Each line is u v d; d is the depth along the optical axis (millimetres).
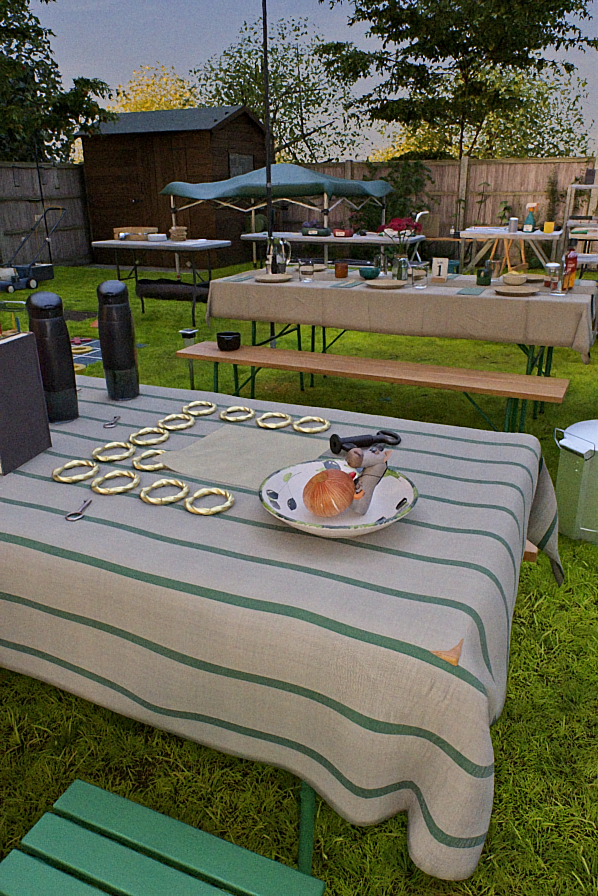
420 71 12025
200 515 983
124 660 877
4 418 1109
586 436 2313
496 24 9160
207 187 7962
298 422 1338
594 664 1789
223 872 794
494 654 806
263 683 770
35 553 899
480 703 684
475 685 686
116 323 1445
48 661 954
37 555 897
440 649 696
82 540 905
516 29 9859
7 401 1113
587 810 1369
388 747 713
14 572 915
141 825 853
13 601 939
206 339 5583
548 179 9692
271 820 1342
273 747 811
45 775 1457
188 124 9812
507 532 934
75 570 871
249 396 4087
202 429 1331
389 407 3859
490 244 5694
